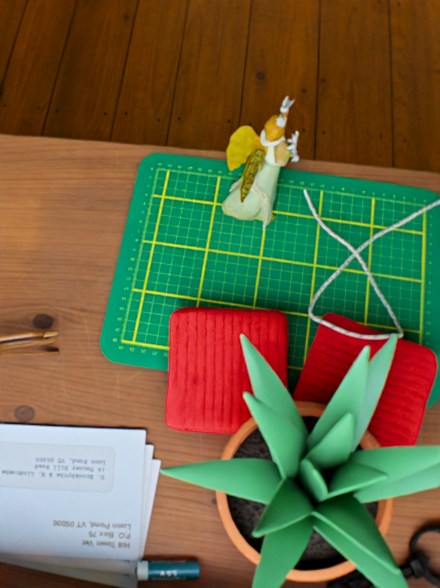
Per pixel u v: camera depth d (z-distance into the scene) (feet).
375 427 1.724
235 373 1.797
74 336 1.981
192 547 1.748
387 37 5.682
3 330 1.997
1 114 5.537
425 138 5.278
